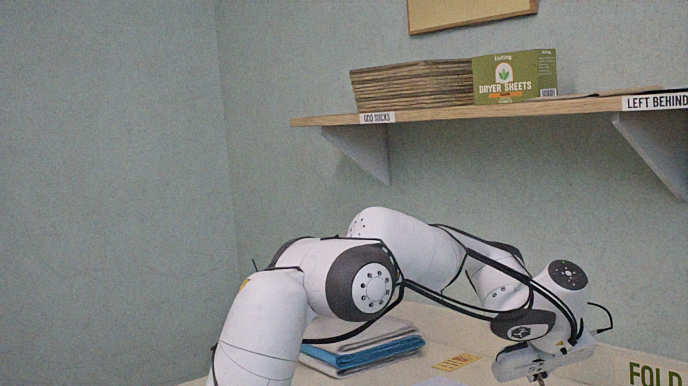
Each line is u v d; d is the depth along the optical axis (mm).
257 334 1013
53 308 2612
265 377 1011
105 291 2718
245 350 1011
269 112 2708
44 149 2571
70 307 2646
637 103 1299
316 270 1064
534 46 1775
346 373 1935
